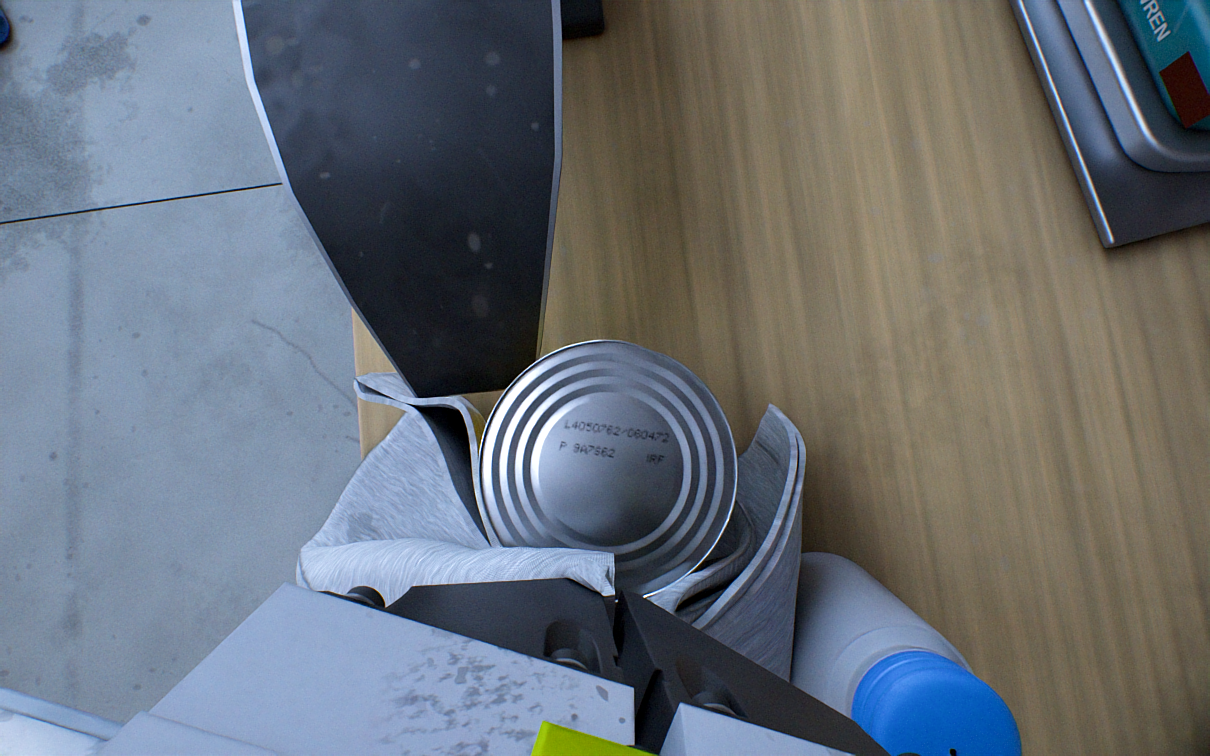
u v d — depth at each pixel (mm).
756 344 272
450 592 88
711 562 235
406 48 176
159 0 1300
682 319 276
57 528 1179
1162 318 262
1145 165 255
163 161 1255
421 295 197
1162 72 237
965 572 255
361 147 182
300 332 1193
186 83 1273
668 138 286
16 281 1246
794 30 288
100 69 1290
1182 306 262
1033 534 255
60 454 1197
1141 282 264
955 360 265
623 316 278
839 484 263
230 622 1136
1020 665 250
